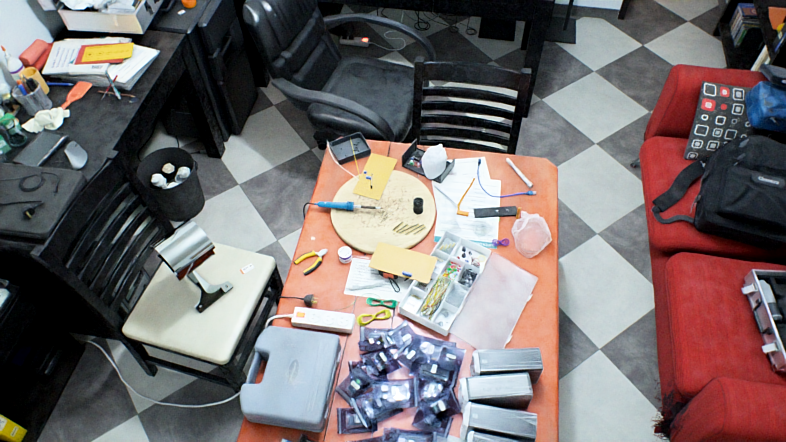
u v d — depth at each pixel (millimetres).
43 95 2338
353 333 1794
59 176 2110
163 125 3381
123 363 2532
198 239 1952
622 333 2585
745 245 2361
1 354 2090
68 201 2055
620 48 3736
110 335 2557
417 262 1888
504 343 1769
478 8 2883
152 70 2515
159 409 2412
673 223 2412
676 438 2006
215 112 3091
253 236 2916
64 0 2420
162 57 2565
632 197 3029
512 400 1591
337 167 2190
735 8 3627
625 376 2471
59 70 2444
